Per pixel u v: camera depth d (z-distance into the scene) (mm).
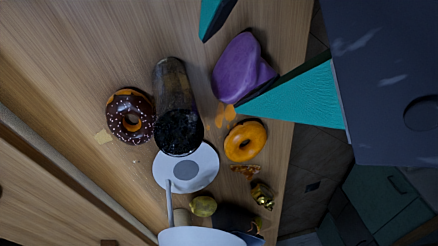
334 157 1789
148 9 281
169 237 363
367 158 52
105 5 273
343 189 2025
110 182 563
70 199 398
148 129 397
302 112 83
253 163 567
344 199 2082
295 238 3129
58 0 264
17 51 302
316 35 1006
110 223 492
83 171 517
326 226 2627
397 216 1459
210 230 336
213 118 434
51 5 267
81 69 331
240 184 642
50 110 380
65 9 271
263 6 292
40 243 535
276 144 518
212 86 349
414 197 1284
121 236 556
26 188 358
